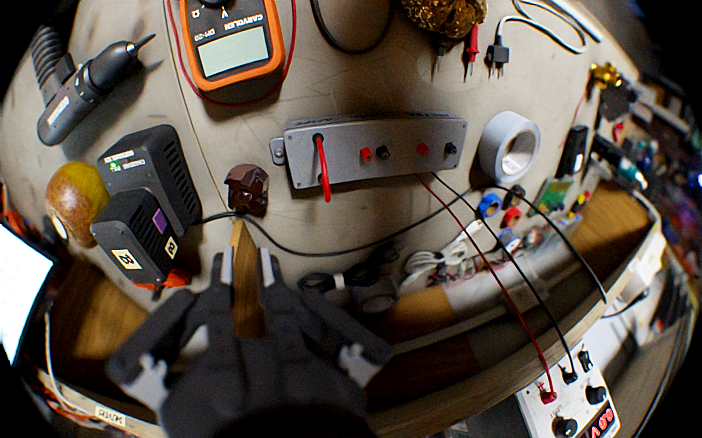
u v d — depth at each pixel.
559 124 0.287
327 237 0.373
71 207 0.127
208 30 0.117
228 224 0.312
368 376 0.087
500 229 0.481
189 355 0.450
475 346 0.458
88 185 0.150
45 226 0.177
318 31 0.169
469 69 0.215
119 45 0.089
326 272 0.443
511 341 0.445
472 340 0.472
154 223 0.176
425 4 0.135
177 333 0.081
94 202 0.160
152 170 0.164
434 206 0.373
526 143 0.279
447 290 0.595
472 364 0.417
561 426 0.078
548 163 0.356
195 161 0.234
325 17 0.160
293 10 0.146
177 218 0.209
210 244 0.331
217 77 0.149
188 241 0.316
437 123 0.224
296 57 0.184
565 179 0.391
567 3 0.116
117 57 0.093
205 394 0.052
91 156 0.169
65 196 0.119
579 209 0.506
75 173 0.133
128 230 0.136
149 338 0.058
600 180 0.447
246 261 0.294
